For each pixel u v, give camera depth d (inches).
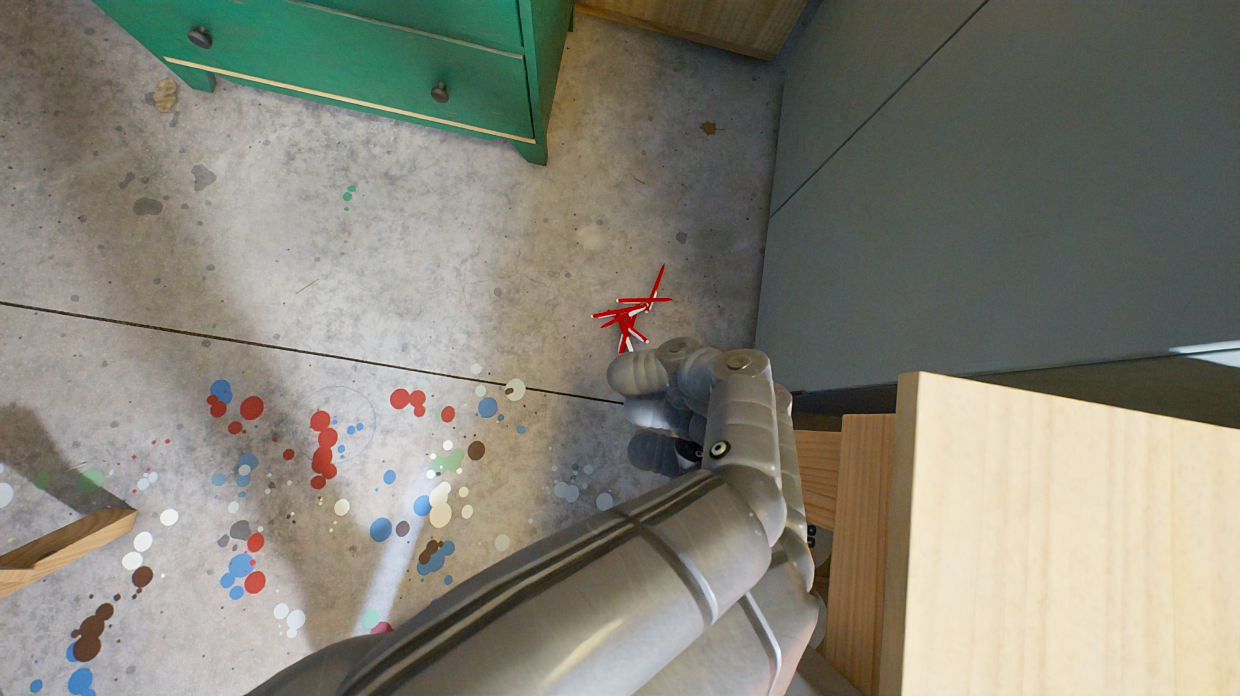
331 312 41.08
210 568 37.12
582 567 2.11
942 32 24.14
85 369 37.75
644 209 46.71
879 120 28.60
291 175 42.19
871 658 11.21
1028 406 10.34
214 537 37.45
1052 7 17.93
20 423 36.61
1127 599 10.04
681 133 48.47
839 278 30.04
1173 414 20.14
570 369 43.44
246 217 41.14
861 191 29.23
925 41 25.42
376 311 41.64
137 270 39.30
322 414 39.79
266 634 37.05
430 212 43.56
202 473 37.94
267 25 32.53
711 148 48.74
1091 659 9.72
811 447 18.48
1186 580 10.31
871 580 11.68
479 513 40.57
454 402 41.54
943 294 20.93
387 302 41.88
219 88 42.32
